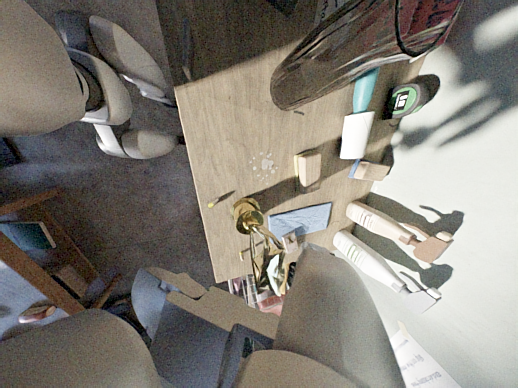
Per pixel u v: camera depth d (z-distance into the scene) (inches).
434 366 14.43
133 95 32.40
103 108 11.57
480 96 10.21
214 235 14.20
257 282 8.40
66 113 7.98
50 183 34.86
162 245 51.75
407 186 14.84
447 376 13.59
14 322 30.34
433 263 13.63
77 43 10.81
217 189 12.14
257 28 8.41
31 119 6.49
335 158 14.46
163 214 46.75
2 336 30.93
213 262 15.81
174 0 7.06
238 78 9.20
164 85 19.81
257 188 13.28
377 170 14.89
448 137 11.84
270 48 9.01
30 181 33.62
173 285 2.69
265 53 9.04
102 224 42.54
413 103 11.48
